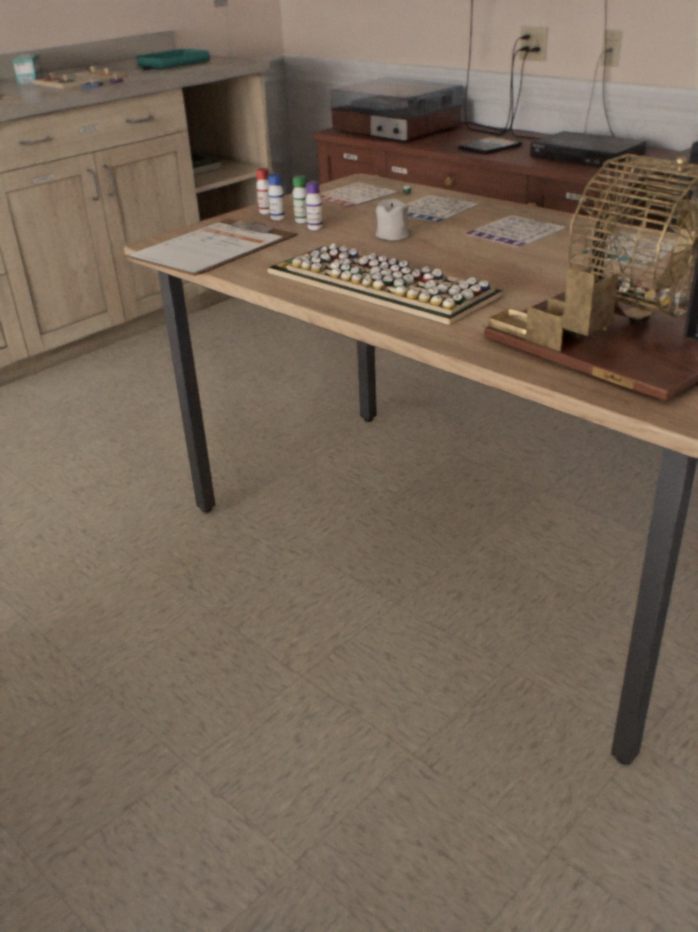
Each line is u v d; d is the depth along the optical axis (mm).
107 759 1690
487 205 2140
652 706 1741
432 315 1549
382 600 2045
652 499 2341
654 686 1785
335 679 1840
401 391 2933
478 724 1722
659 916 1381
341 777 1630
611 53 3059
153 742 1720
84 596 2105
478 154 3092
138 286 3288
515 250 1851
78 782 1647
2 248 2853
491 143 3166
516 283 1689
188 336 2115
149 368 3172
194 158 3630
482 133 3377
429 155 3177
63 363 3242
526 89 3338
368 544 2229
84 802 1609
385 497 2405
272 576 2138
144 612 2047
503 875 1451
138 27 3573
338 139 3454
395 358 3152
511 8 3254
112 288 3202
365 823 1546
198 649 1934
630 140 2954
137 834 1547
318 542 2246
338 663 1879
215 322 3509
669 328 1423
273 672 1865
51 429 2817
